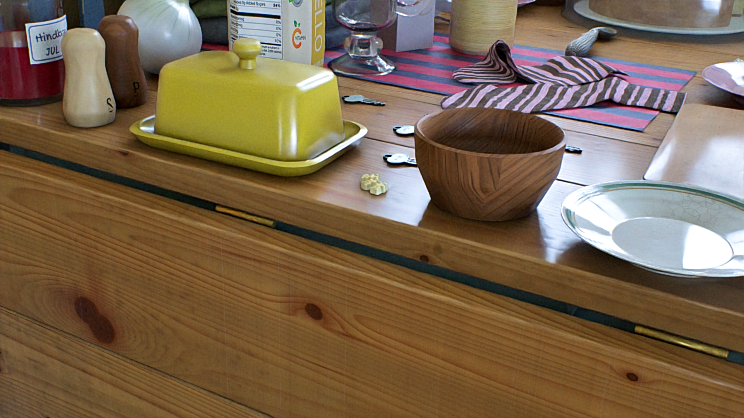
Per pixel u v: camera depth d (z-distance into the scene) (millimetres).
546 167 532
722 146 670
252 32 738
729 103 814
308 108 615
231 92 616
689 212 555
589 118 754
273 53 741
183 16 814
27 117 714
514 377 510
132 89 739
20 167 685
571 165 650
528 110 765
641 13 1084
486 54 916
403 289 529
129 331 681
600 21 1107
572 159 662
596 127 736
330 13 944
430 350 535
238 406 647
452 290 525
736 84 855
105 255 664
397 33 941
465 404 536
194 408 674
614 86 805
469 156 520
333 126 650
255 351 616
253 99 609
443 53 954
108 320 690
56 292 713
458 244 530
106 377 718
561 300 508
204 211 619
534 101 788
